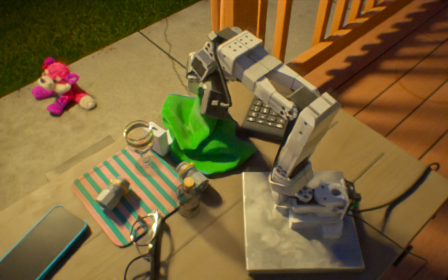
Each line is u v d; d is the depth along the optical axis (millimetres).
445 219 1278
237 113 822
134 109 2139
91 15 2689
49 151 1961
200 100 676
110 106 2153
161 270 614
